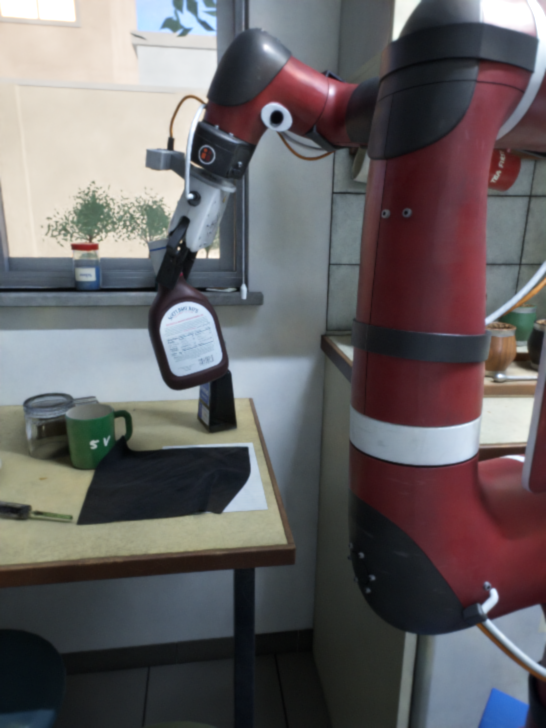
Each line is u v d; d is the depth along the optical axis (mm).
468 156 366
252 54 686
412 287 389
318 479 1376
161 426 1111
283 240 1195
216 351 883
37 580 688
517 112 394
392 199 393
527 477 436
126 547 723
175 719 1315
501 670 839
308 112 748
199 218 766
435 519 423
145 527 767
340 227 1195
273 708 1347
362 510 451
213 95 718
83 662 1423
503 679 845
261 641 1485
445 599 436
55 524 771
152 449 1007
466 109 360
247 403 1246
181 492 856
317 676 1438
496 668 837
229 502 830
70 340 1192
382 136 398
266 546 729
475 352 402
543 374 412
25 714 803
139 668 1453
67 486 873
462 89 358
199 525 774
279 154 1144
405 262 389
